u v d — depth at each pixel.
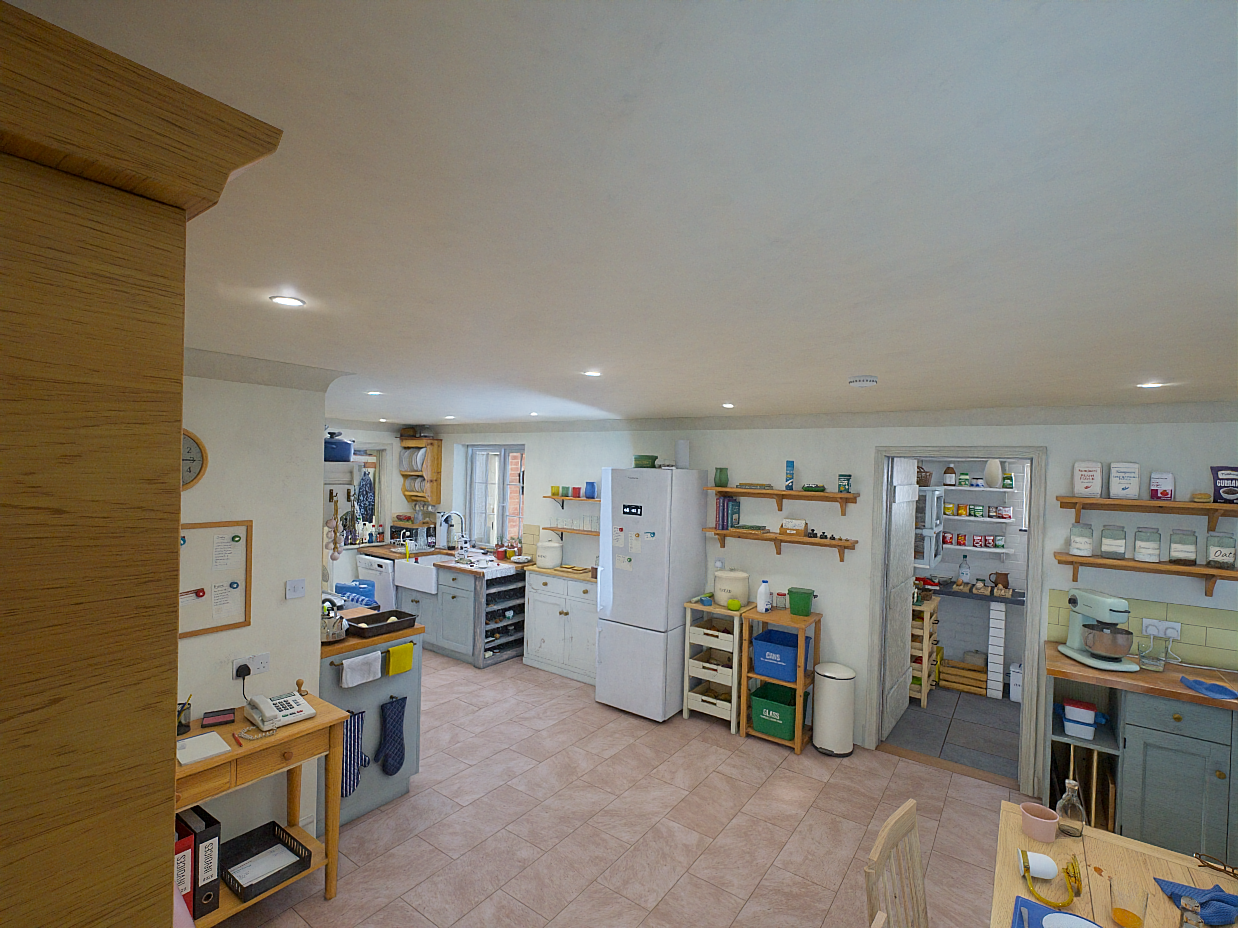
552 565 5.295
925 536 4.607
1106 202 0.854
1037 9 0.506
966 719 4.421
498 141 0.738
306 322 1.759
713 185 0.837
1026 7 0.504
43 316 0.348
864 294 1.327
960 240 1.007
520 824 2.978
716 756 3.741
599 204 0.908
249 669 2.498
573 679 5.012
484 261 1.180
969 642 5.398
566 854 2.759
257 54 0.591
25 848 0.349
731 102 0.646
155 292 0.392
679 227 0.986
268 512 2.573
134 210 0.381
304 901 2.421
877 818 3.118
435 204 0.924
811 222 0.951
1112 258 1.069
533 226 0.999
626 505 4.309
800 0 0.504
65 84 0.331
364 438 6.322
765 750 3.839
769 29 0.538
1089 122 0.664
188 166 0.380
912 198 0.859
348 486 2.913
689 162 0.776
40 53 0.322
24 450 0.343
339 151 0.773
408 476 6.739
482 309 1.551
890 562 3.990
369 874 2.589
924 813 3.176
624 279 1.269
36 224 0.344
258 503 2.538
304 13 0.534
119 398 0.378
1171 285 1.207
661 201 0.892
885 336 1.726
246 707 2.369
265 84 0.638
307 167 0.818
